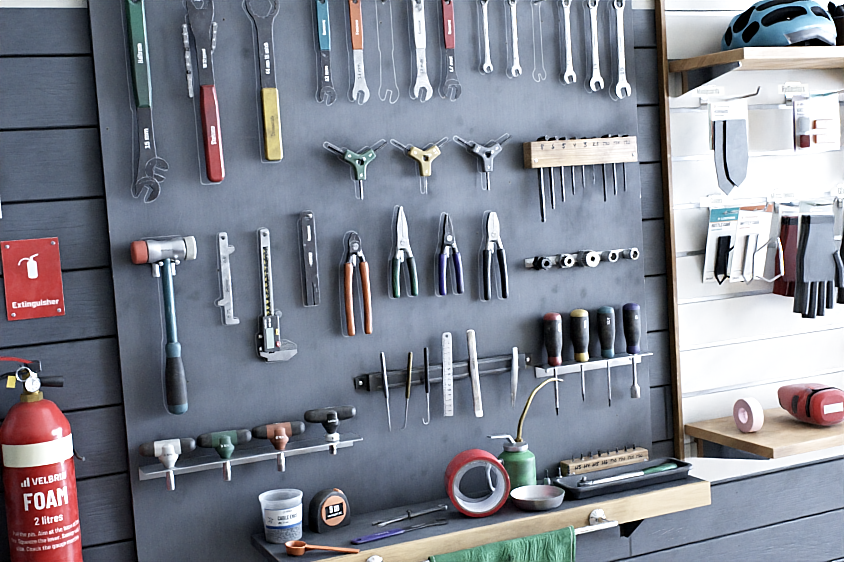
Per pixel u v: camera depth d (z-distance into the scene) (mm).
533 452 2271
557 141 2220
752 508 2536
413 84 2120
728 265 2436
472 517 2058
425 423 2149
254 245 2011
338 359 2088
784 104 2500
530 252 2243
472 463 2216
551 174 2230
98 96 1887
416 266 2143
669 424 2429
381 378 2109
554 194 2258
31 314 1878
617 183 2318
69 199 1901
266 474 2044
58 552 1806
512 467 2150
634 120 2326
